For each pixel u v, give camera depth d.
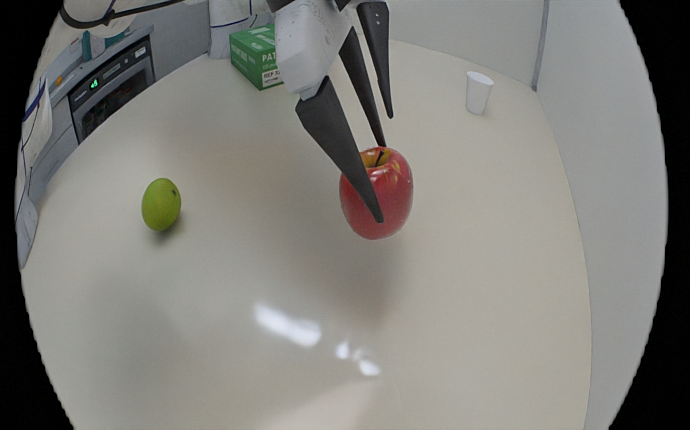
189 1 0.370
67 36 0.086
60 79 0.837
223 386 0.250
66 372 0.182
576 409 0.194
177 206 0.374
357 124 0.600
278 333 0.298
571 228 0.410
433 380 0.263
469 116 0.665
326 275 0.353
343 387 0.261
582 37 0.417
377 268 0.361
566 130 0.554
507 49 0.915
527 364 0.259
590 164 0.395
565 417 0.194
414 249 0.382
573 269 0.347
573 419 0.186
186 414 0.220
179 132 0.586
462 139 0.584
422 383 0.261
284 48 0.160
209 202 0.432
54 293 0.262
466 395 0.247
